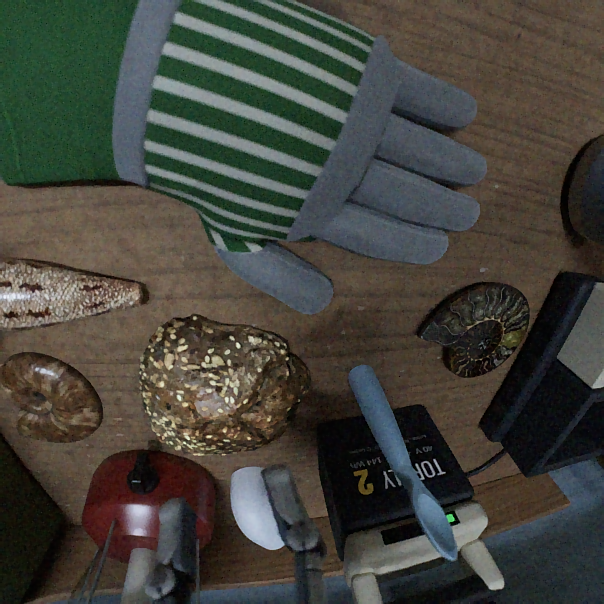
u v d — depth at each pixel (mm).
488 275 219
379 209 150
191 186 119
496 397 294
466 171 153
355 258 195
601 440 272
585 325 212
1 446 212
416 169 147
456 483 201
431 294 218
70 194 147
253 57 93
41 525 242
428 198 147
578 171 178
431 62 147
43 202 146
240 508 247
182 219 166
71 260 164
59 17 88
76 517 287
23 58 94
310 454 282
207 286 187
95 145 108
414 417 257
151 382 182
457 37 142
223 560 291
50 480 251
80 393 197
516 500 366
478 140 171
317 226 144
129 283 169
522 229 206
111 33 85
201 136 102
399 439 181
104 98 94
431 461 218
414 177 146
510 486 386
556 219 207
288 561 298
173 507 124
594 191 168
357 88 106
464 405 289
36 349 185
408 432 243
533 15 140
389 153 139
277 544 250
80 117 100
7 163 118
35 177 125
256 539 242
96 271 170
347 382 244
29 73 95
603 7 143
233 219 133
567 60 153
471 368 243
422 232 163
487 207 193
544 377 244
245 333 196
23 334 178
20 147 114
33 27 91
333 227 149
